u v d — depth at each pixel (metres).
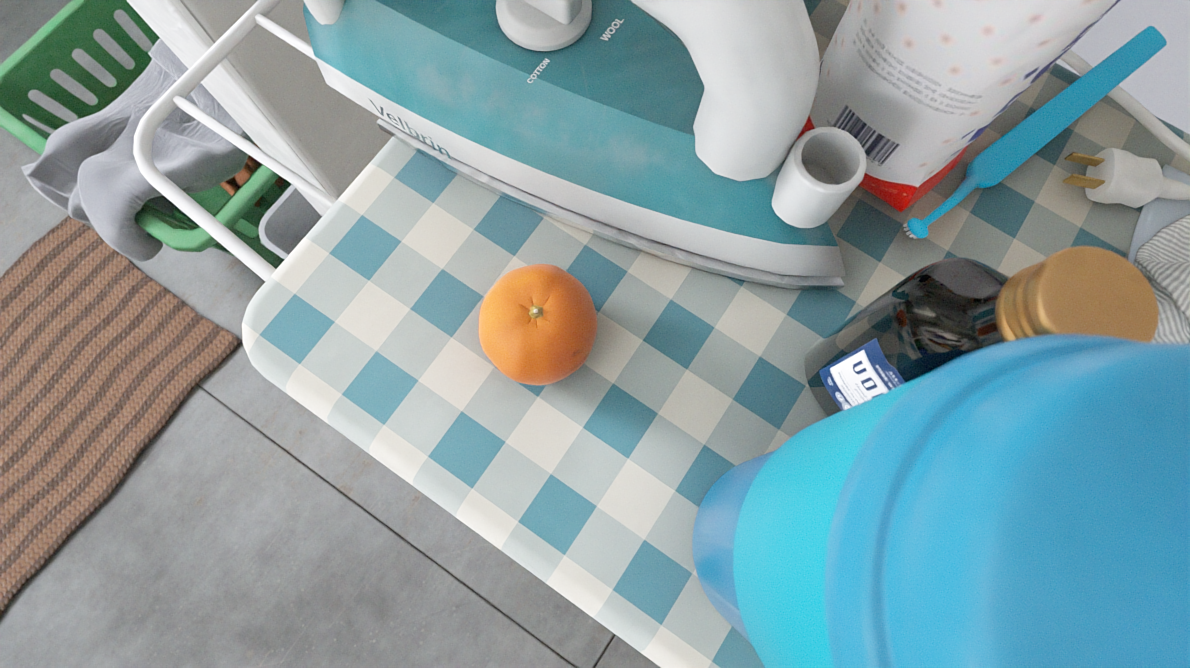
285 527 1.108
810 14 0.345
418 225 0.309
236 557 1.094
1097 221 0.316
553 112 0.255
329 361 0.291
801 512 0.119
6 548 1.085
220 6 0.407
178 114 1.044
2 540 1.089
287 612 1.073
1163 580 0.071
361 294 0.299
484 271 0.303
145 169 0.333
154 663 1.050
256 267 0.321
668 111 0.247
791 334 0.298
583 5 0.251
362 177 0.316
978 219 0.315
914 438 0.096
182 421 1.152
